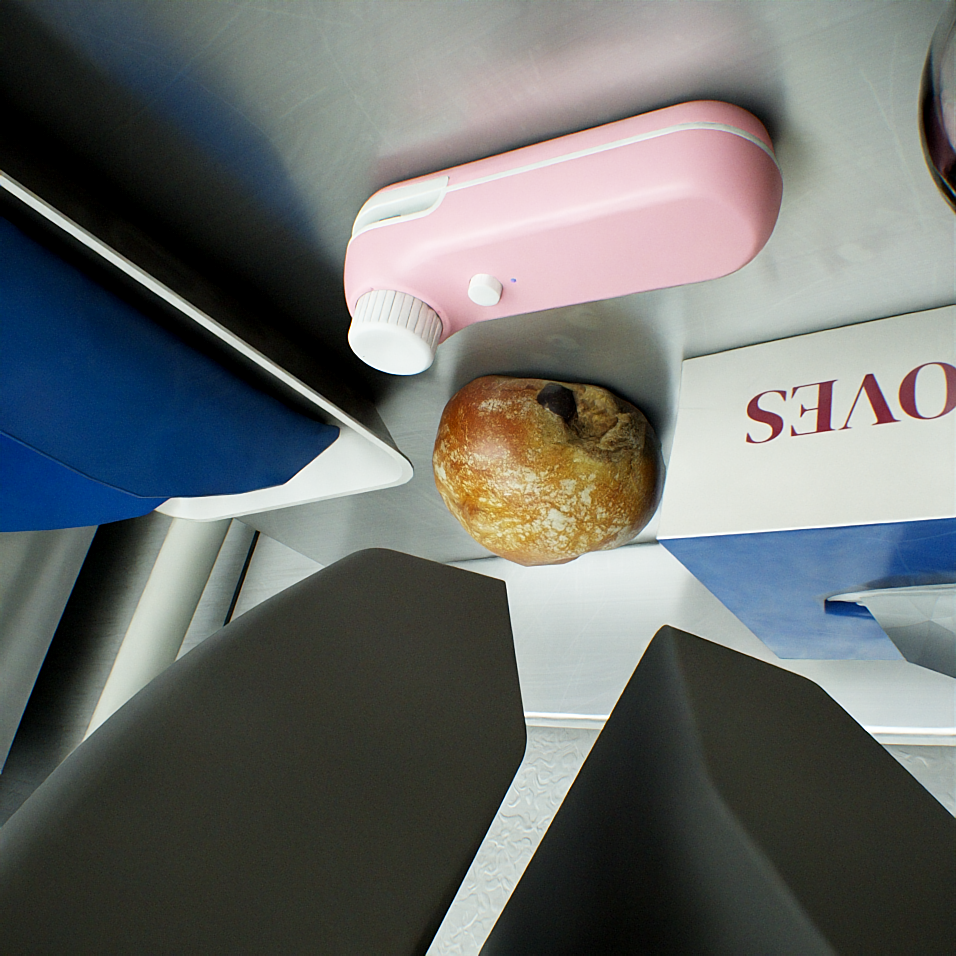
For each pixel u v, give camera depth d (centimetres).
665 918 6.0
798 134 23.5
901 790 6.6
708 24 21.2
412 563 7.5
